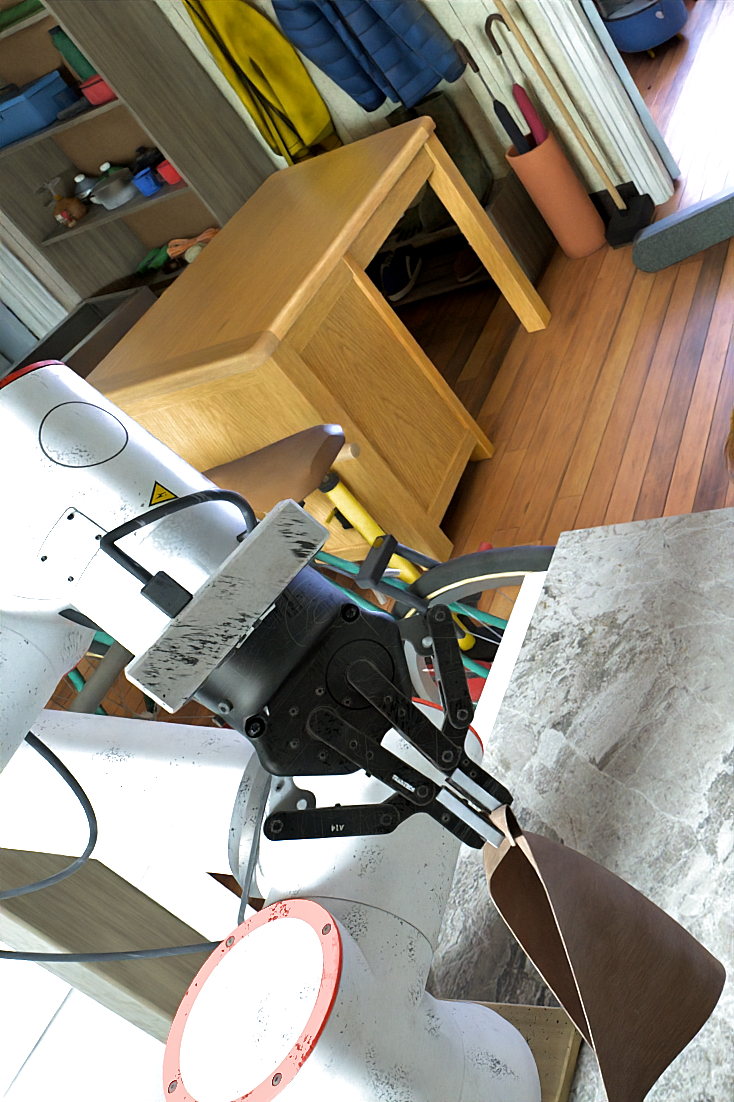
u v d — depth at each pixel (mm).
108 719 770
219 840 711
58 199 3969
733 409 2335
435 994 806
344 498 2122
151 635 472
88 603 478
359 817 477
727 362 2824
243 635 435
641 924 553
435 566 1509
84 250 4139
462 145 3637
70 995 1599
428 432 2751
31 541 475
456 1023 691
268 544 445
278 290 2483
